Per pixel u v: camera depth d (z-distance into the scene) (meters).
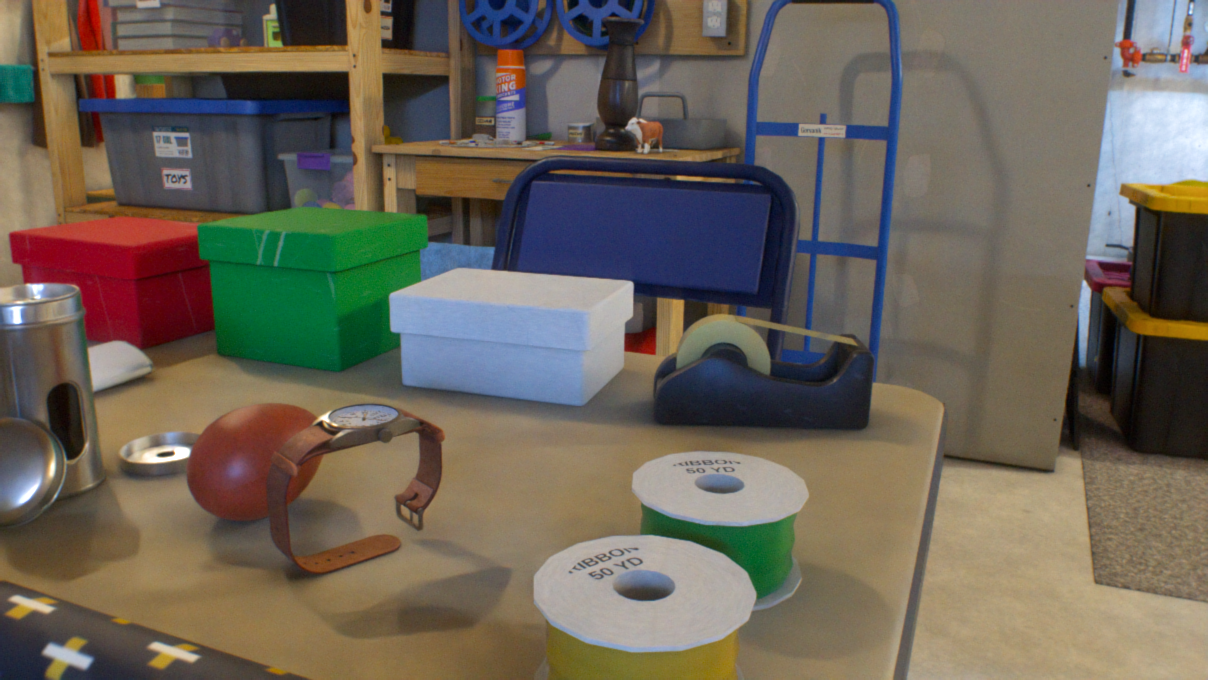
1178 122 5.678
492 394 0.711
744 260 1.225
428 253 2.310
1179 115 5.667
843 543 0.487
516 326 0.685
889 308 2.494
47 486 0.479
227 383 0.730
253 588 0.431
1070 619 1.743
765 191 1.240
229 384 0.728
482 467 0.578
